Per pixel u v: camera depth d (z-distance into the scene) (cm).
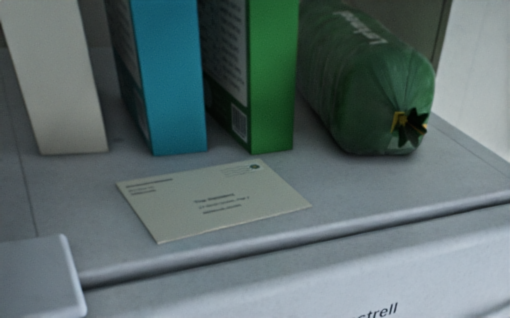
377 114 57.3
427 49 81.1
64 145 52.7
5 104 60.2
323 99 63.5
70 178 50.0
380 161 62.8
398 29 86.0
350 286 47.8
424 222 54.3
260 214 49.5
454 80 83.5
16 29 45.0
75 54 48.0
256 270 43.9
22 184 48.1
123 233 44.6
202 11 58.2
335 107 59.6
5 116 57.9
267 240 47.4
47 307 35.1
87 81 49.9
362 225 52.5
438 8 76.8
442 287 55.8
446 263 53.3
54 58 47.6
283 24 51.9
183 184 51.7
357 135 59.0
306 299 45.8
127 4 47.0
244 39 51.7
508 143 101.4
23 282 36.6
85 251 42.0
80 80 49.6
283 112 58.0
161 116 53.3
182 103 53.5
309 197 53.8
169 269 43.9
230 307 41.7
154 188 50.4
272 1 49.9
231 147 60.0
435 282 54.5
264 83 54.6
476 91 88.5
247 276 43.1
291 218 50.2
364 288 49.0
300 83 71.5
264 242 47.3
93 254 41.9
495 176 64.2
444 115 87.2
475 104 90.3
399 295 52.7
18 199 46.2
